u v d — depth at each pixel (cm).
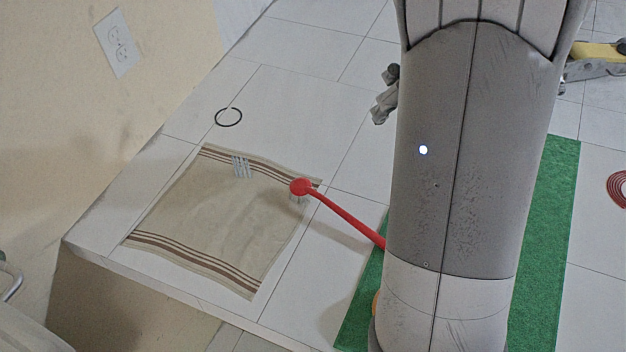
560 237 82.1
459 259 29.7
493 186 27.5
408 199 30.4
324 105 107.8
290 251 83.9
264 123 105.1
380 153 97.5
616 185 88.9
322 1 135.9
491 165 26.9
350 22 128.3
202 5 107.8
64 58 78.0
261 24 130.2
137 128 99.4
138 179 96.8
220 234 87.0
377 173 94.1
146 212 91.3
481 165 27.0
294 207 89.9
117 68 88.7
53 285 90.3
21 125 74.3
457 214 28.5
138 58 93.0
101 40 83.3
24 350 73.3
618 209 85.5
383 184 92.3
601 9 281.8
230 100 110.7
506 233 29.3
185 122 106.8
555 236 82.3
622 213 85.0
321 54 120.0
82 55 81.2
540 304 74.7
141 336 124.3
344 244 84.2
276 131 103.3
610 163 92.3
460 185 27.7
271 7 135.4
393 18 128.3
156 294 125.2
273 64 118.5
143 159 100.3
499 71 24.6
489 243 29.2
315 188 92.5
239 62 119.8
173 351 143.5
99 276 101.9
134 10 89.2
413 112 28.2
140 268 83.5
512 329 72.5
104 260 86.9
